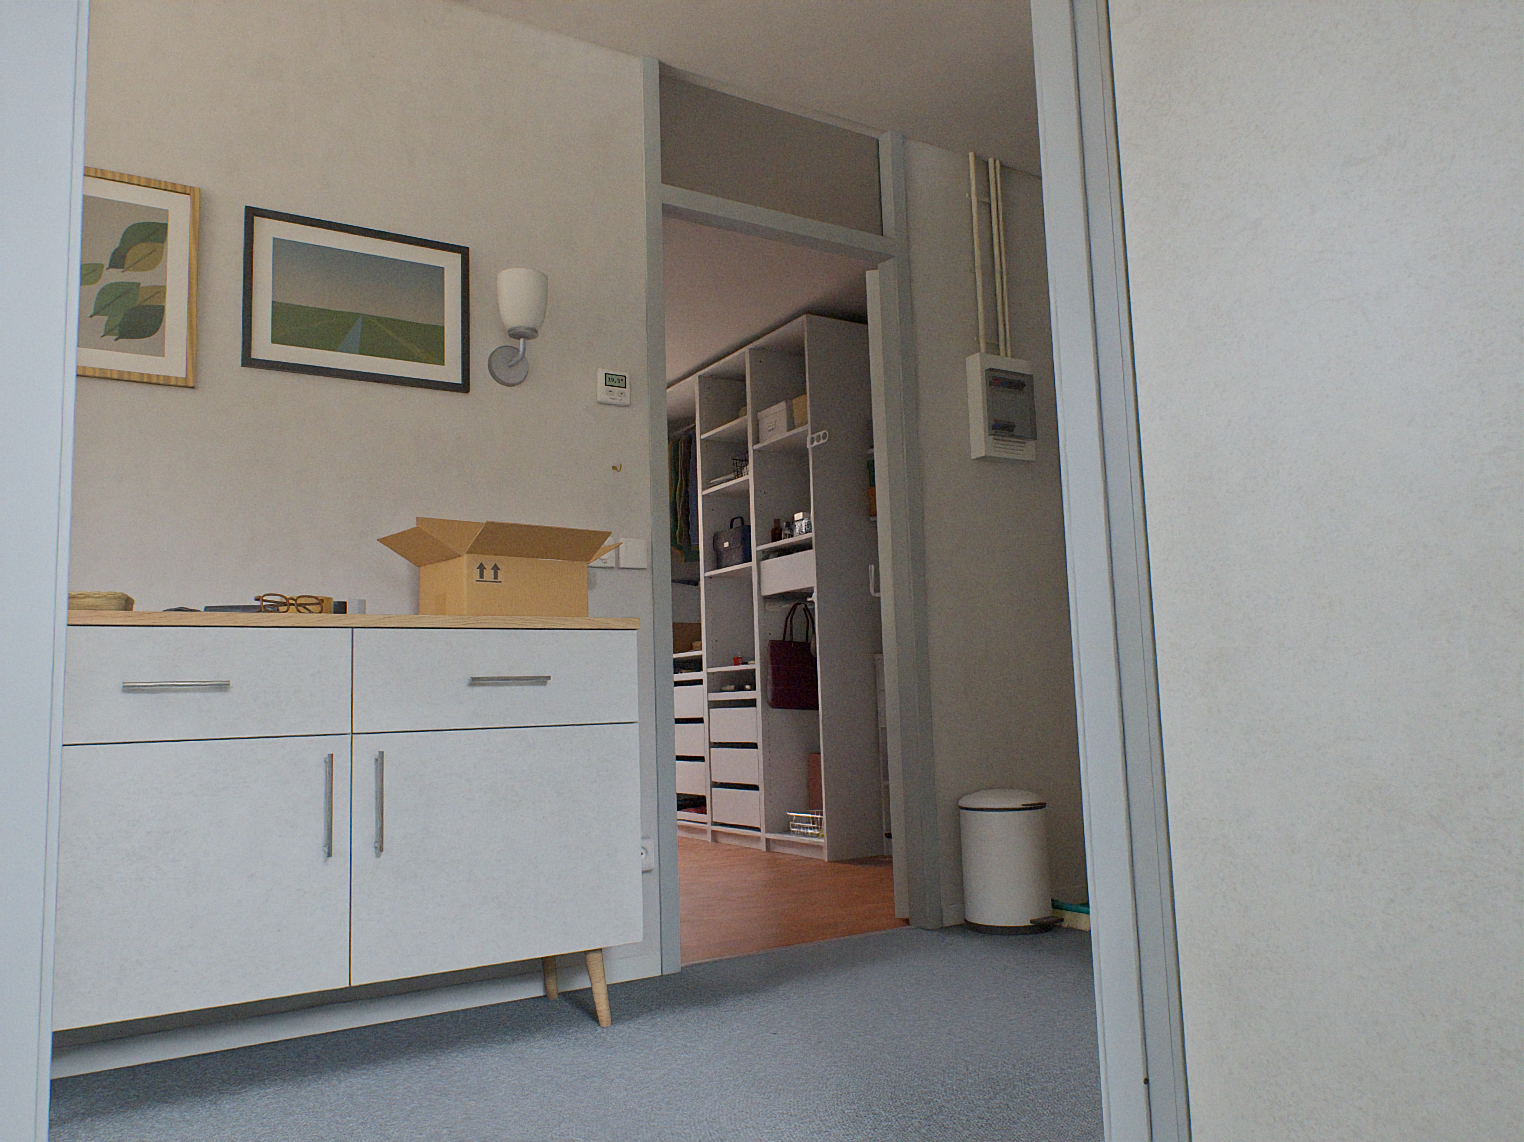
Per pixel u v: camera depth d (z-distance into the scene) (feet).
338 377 8.487
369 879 6.975
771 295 16.314
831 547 16.337
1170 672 3.284
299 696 6.884
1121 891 3.510
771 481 17.835
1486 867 2.526
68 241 2.052
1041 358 12.560
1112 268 3.647
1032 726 11.847
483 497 9.001
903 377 11.413
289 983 6.673
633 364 9.851
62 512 2.112
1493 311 2.548
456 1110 6.261
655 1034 7.599
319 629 6.990
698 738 18.880
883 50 10.280
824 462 16.447
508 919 7.399
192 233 8.031
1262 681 3.024
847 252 11.412
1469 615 2.573
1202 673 3.189
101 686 6.345
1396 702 2.712
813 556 16.208
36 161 2.038
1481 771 2.541
